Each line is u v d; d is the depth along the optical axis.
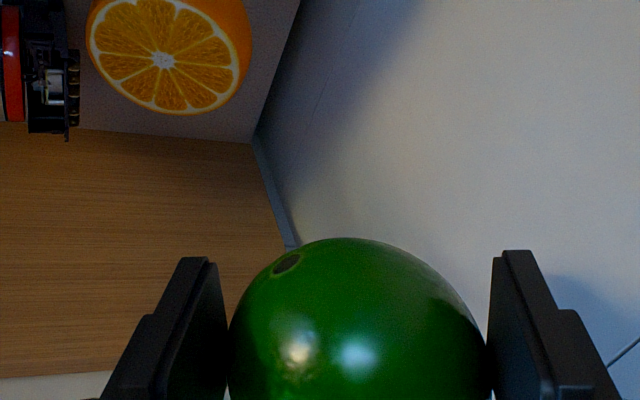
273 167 0.514
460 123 0.292
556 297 0.233
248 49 0.357
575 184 0.228
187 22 0.331
